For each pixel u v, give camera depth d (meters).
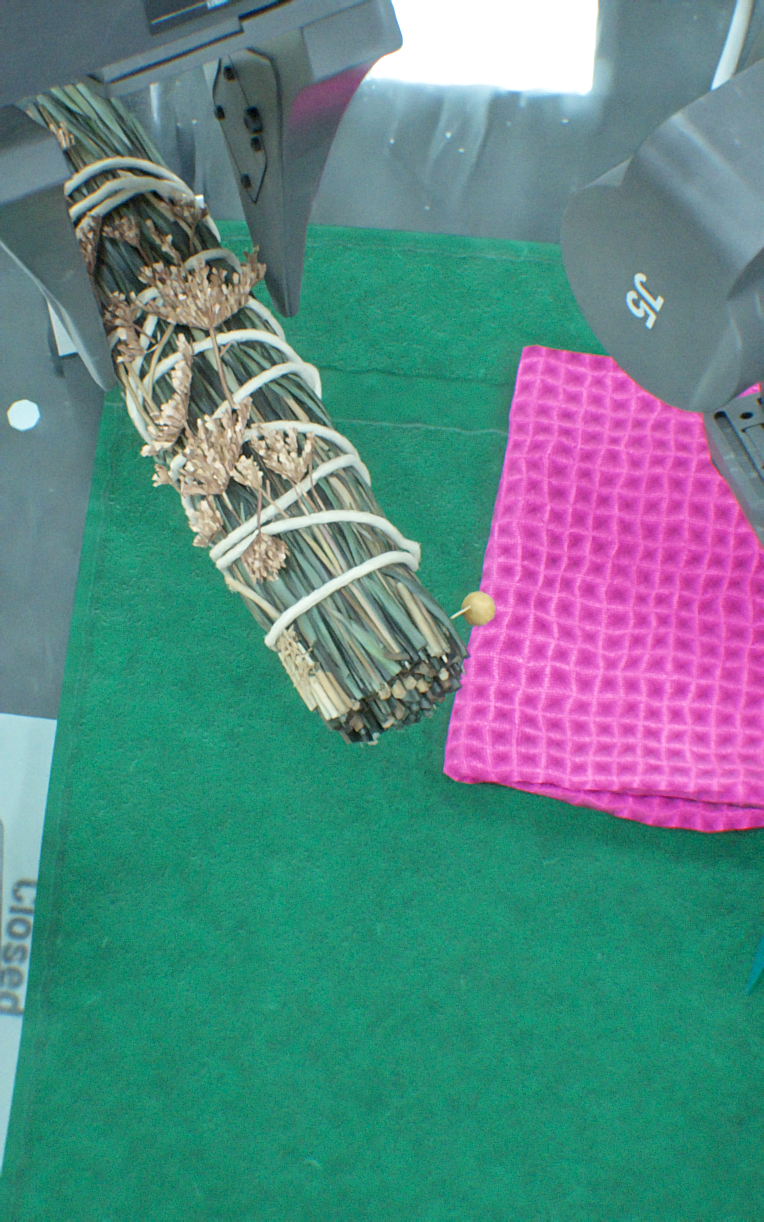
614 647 0.933
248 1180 0.887
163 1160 0.889
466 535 0.960
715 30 1.039
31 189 0.569
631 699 0.927
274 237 0.661
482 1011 0.904
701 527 0.947
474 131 1.027
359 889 0.918
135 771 0.933
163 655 0.947
